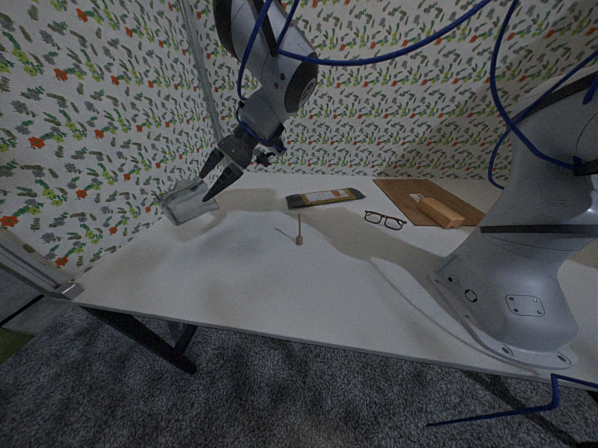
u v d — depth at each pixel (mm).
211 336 949
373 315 330
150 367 841
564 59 601
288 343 914
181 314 339
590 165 205
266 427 678
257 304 353
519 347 273
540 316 255
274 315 334
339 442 645
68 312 1076
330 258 453
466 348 284
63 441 659
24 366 854
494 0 550
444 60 645
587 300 347
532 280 269
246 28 234
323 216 621
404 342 292
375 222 574
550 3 538
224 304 354
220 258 460
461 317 318
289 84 261
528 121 251
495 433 656
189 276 414
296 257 458
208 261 452
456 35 605
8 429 687
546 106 231
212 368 834
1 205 309
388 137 823
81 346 921
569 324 250
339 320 324
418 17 593
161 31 581
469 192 759
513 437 647
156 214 610
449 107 724
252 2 222
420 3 575
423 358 275
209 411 717
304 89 276
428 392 751
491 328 288
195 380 798
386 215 618
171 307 351
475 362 268
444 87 689
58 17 359
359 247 485
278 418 697
